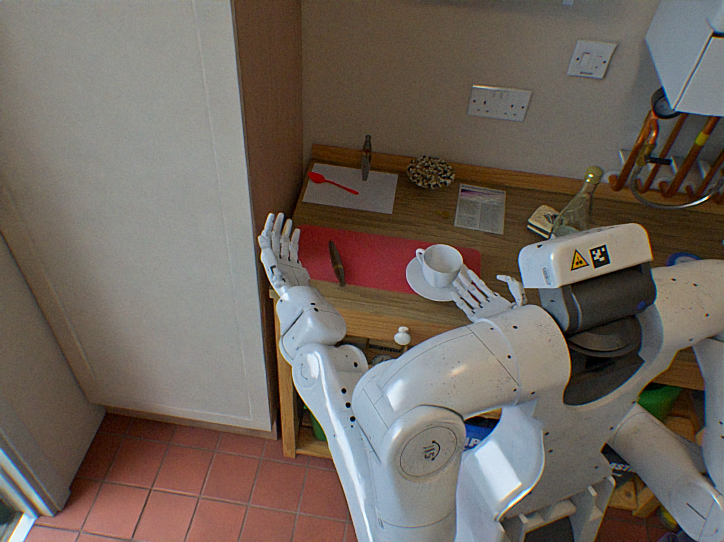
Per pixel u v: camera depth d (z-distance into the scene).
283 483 1.967
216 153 1.145
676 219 1.637
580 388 0.703
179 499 1.914
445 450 0.634
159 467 1.981
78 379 1.853
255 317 1.498
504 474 0.843
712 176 1.514
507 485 0.834
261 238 1.045
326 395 0.886
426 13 1.402
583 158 1.618
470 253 1.503
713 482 0.805
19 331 1.536
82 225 1.354
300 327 0.960
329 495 1.949
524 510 0.853
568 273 0.638
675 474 0.845
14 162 1.246
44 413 1.710
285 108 1.420
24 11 0.999
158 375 1.779
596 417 0.750
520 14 1.373
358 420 0.680
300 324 0.962
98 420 2.053
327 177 1.674
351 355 0.951
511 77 1.483
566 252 0.638
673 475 0.847
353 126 1.650
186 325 1.575
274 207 1.459
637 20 1.347
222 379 1.743
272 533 1.860
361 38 1.467
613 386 0.732
